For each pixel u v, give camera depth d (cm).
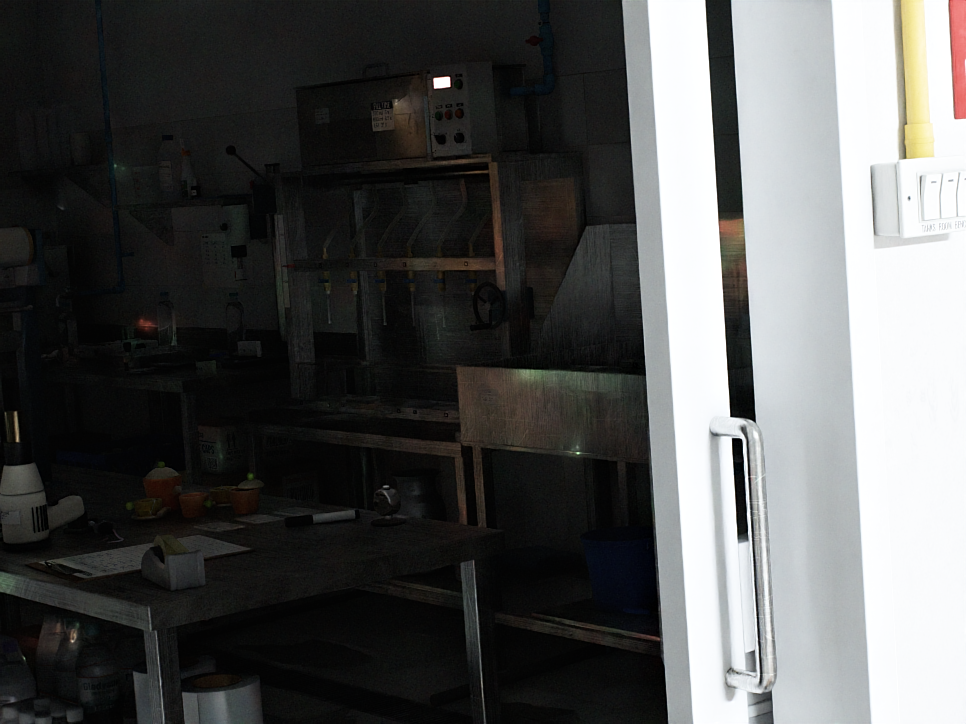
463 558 346.8
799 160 195.5
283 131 726.3
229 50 747.9
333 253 710.9
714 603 202.8
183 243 788.3
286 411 672.0
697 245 200.0
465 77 571.7
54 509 373.2
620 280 595.1
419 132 609.0
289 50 718.0
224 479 679.5
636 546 544.8
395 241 675.3
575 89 604.6
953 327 202.9
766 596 199.2
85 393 864.4
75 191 851.0
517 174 585.8
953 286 202.7
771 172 198.4
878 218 194.4
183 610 313.5
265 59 730.3
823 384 196.3
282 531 366.5
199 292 783.3
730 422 199.7
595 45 595.9
